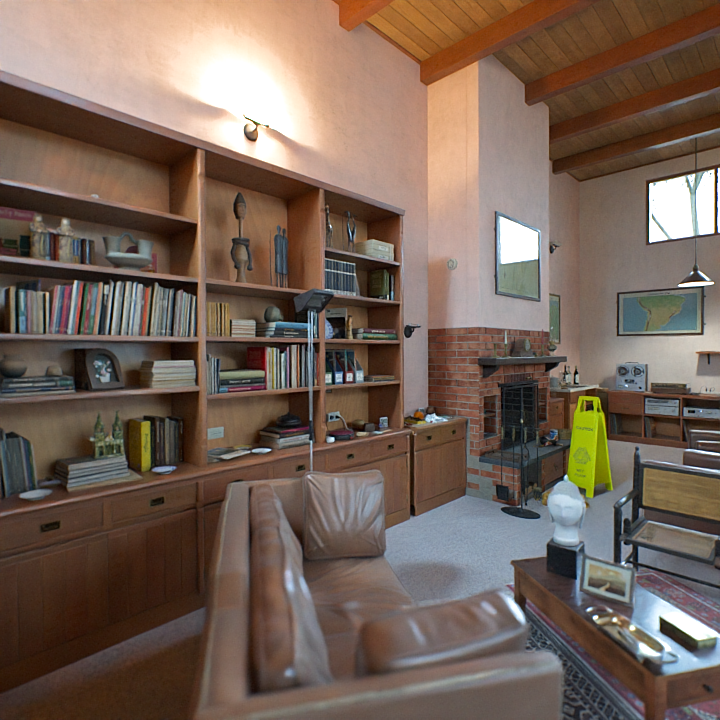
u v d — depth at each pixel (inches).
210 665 39.93
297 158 142.70
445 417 177.82
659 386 272.33
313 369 128.94
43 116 89.34
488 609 45.31
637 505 116.12
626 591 78.24
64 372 97.81
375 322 162.66
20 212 86.09
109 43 104.21
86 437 100.83
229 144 125.91
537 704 39.69
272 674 38.79
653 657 64.62
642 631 68.07
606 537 138.78
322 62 149.93
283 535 67.77
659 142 245.61
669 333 282.65
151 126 95.12
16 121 91.20
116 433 96.19
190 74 117.90
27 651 78.85
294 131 141.84
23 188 80.44
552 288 285.83
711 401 269.54
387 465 146.45
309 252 132.52
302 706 35.40
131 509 90.94
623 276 300.70
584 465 179.85
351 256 139.21
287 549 59.02
